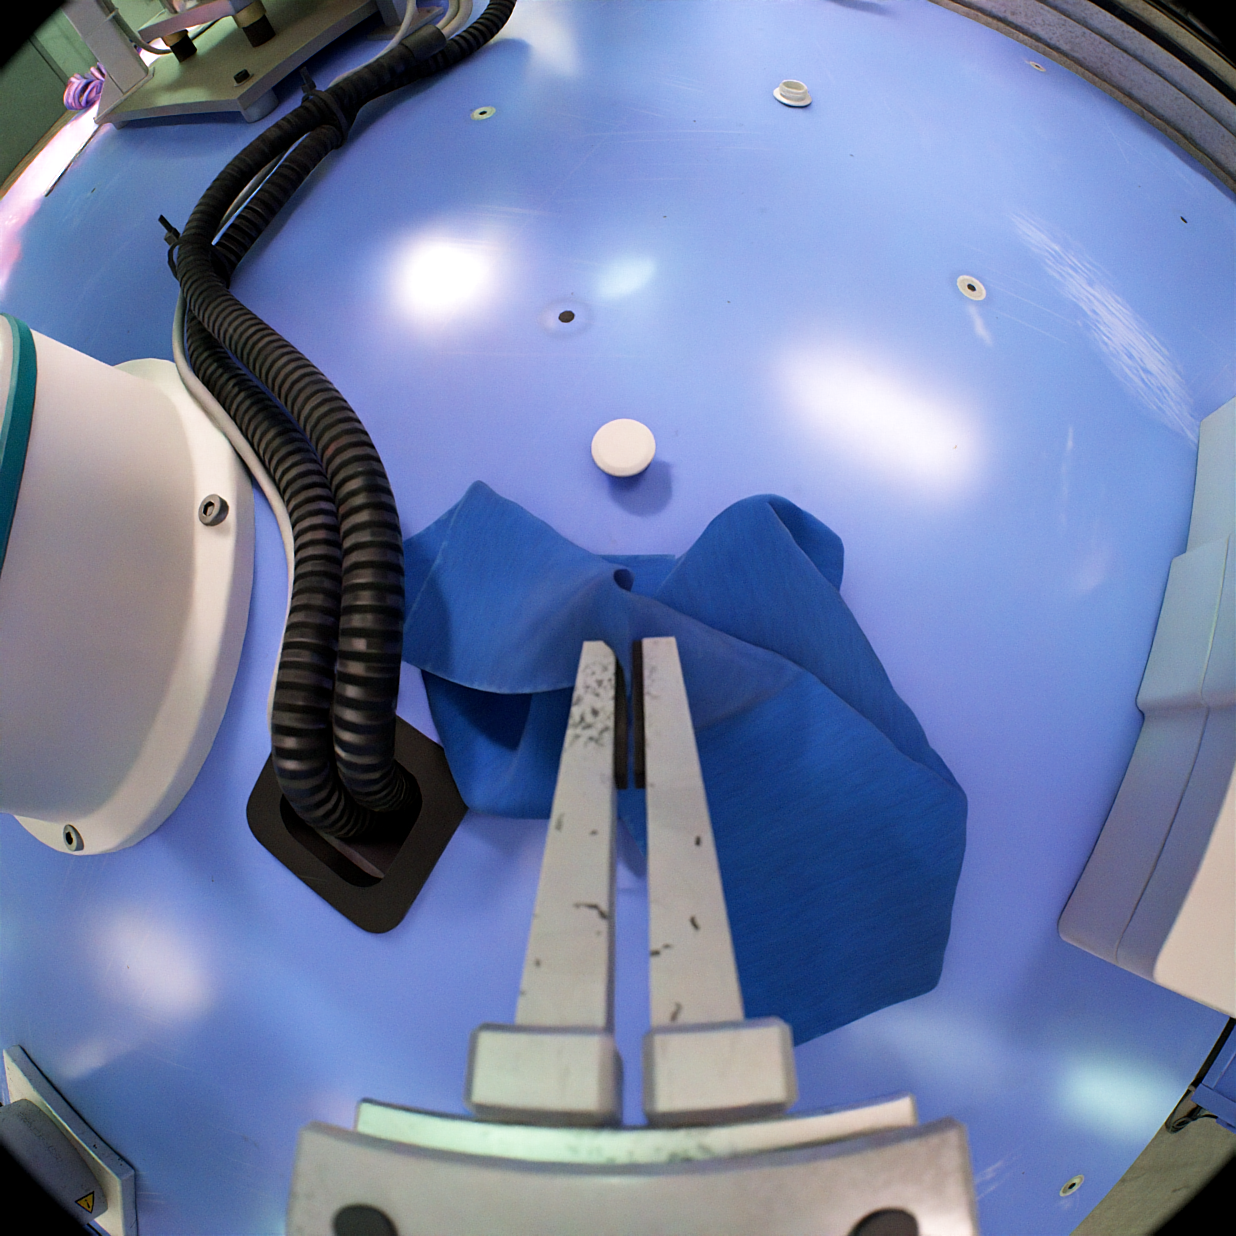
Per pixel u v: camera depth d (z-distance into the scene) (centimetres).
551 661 14.3
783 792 17.2
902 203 22.7
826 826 17.5
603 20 27.6
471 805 17.6
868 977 16.7
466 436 21.5
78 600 14.2
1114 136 24.0
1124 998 15.3
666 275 22.4
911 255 22.0
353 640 15.6
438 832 18.5
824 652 18.1
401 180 25.0
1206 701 13.8
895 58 25.6
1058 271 21.6
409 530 21.0
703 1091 5.0
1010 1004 16.1
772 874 17.7
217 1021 17.7
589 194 23.7
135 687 17.0
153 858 19.3
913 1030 16.3
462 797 18.0
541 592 16.8
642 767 9.4
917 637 19.0
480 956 18.0
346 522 16.6
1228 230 22.1
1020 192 22.7
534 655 15.2
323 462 17.7
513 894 18.4
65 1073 16.9
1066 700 18.1
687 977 6.3
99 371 16.6
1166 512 19.0
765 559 17.8
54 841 18.1
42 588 12.8
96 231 28.7
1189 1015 14.4
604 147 24.4
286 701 16.4
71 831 17.6
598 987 6.3
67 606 13.8
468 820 18.9
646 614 12.5
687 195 23.3
